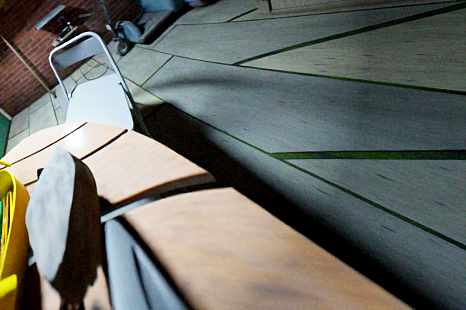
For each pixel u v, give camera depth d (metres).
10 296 0.128
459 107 0.402
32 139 0.372
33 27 1.579
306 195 0.365
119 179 0.156
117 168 0.167
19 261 0.155
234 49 0.604
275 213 0.361
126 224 0.131
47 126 1.244
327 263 0.101
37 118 1.477
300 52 0.525
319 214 0.353
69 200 0.097
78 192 0.104
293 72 0.494
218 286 0.106
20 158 0.331
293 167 0.386
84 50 0.706
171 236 0.118
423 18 0.511
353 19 0.553
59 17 1.557
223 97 0.503
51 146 0.302
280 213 0.360
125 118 0.416
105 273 0.126
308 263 0.102
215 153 0.427
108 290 0.123
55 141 0.310
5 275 0.140
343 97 0.437
